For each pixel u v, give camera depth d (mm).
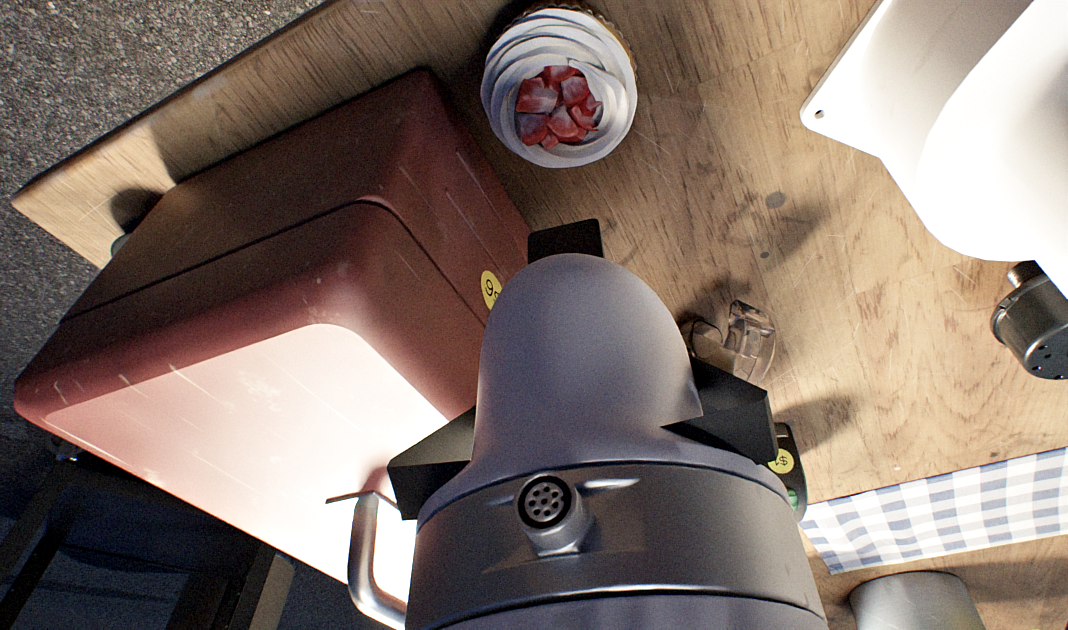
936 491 565
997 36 192
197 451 239
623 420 101
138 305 222
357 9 257
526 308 123
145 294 227
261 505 273
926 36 223
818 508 590
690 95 284
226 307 192
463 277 240
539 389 108
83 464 2043
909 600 690
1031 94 198
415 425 224
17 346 1590
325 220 201
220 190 275
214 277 209
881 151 265
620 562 84
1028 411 470
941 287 373
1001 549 663
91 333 223
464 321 230
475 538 94
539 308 121
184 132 301
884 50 247
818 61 272
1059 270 189
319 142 261
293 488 261
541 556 87
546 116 240
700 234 345
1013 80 200
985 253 255
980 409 468
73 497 1800
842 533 622
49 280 1412
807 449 513
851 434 496
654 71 276
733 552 89
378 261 188
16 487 2171
